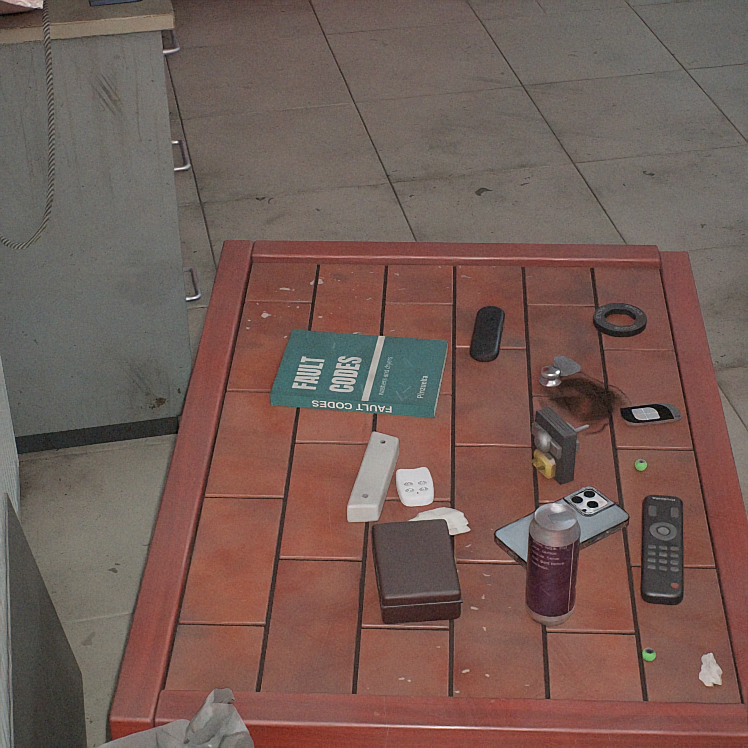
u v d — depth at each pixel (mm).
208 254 3206
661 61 3932
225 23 4158
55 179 2396
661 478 1938
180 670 1686
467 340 2186
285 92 3815
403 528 1803
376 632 1729
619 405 2059
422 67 3922
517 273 2326
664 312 2237
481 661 1692
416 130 3644
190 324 2999
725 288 3079
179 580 1782
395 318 2233
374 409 2048
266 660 1697
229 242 2385
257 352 2169
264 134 3636
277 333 2206
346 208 3352
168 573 1791
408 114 3711
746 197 3369
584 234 3253
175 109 3748
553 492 1918
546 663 1693
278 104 3763
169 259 2510
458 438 2008
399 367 2103
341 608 1760
